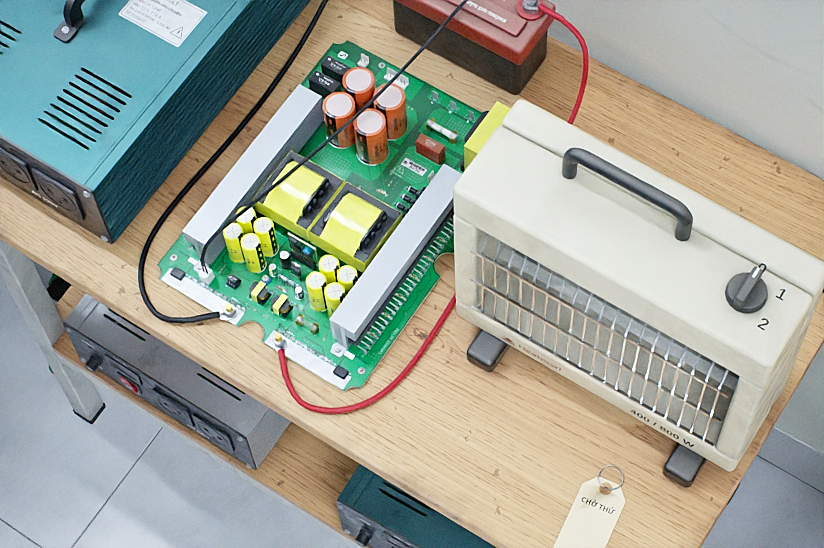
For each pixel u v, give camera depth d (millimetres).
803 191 1638
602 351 1431
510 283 1549
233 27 1620
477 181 1366
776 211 1630
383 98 1629
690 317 1310
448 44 1682
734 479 1514
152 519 2246
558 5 1692
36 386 2333
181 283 1608
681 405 1493
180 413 1979
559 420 1543
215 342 1586
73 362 2079
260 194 1600
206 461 2280
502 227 1367
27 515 2253
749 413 1375
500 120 1609
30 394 2328
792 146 1650
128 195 1606
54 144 1562
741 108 1649
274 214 1597
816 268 1325
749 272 1325
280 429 2007
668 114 1679
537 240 1349
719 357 1327
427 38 1697
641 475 1518
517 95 1693
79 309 1984
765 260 1329
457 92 1696
